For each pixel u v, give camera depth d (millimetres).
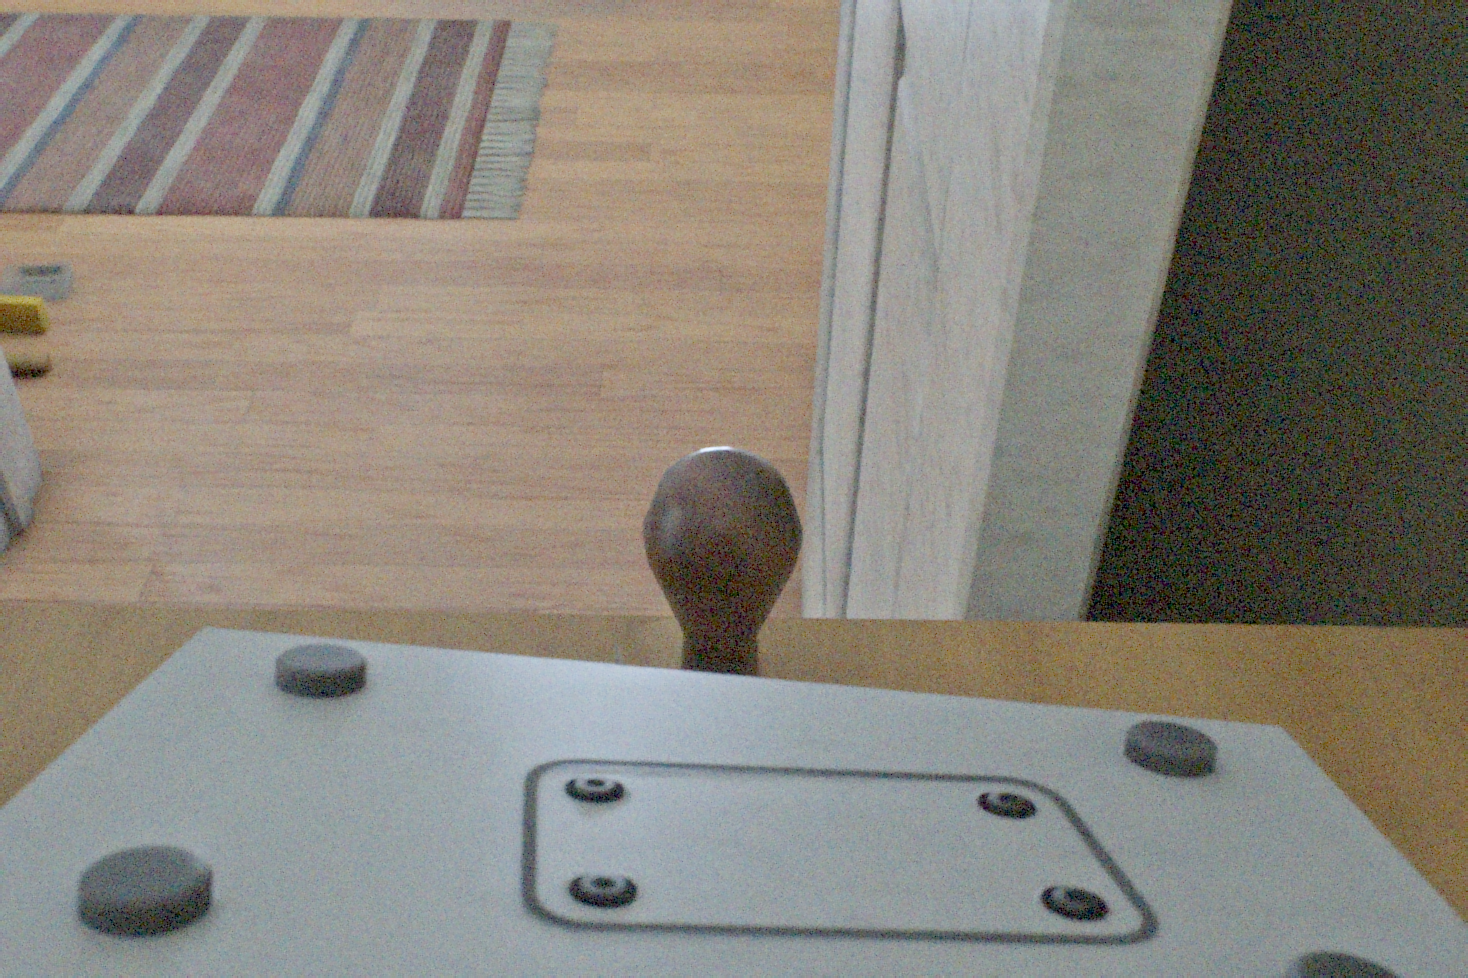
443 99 2231
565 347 1737
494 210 1974
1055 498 353
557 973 69
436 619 292
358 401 1648
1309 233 704
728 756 95
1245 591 780
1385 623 619
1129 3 278
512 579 1430
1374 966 73
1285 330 731
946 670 284
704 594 223
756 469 225
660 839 83
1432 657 289
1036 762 99
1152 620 942
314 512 1501
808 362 1723
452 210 1971
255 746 90
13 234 1912
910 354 536
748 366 1714
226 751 89
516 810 85
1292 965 73
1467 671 287
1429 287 585
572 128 2176
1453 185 568
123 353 1711
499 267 1872
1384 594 620
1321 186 691
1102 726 107
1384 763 269
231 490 1525
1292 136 727
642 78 2314
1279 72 745
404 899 74
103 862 71
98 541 1461
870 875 81
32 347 1716
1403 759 269
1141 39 282
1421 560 588
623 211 1989
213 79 2269
